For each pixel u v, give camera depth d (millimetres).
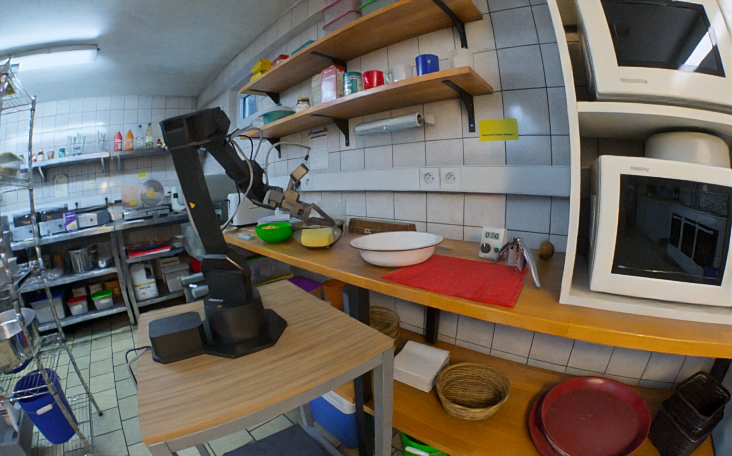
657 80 244
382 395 527
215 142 455
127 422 871
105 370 1205
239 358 450
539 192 742
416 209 1114
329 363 448
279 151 1696
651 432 335
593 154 642
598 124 427
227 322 477
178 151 374
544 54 670
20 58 572
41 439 451
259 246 1016
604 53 301
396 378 878
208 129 380
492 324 954
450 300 515
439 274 643
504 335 923
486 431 596
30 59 644
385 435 555
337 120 1239
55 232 1397
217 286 515
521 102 766
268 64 1419
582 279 485
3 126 965
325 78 1116
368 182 1191
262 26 1502
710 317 210
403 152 1110
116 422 840
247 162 581
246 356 458
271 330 541
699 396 275
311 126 1395
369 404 763
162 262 2384
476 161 915
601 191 363
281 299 721
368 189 1198
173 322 459
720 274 198
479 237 952
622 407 472
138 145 2136
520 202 833
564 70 363
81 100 1650
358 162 1280
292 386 385
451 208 1010
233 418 316
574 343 739
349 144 1299
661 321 282
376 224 1101
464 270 659
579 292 429
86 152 1812
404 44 1006
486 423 626
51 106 1393
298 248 970
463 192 968
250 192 649
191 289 1774
